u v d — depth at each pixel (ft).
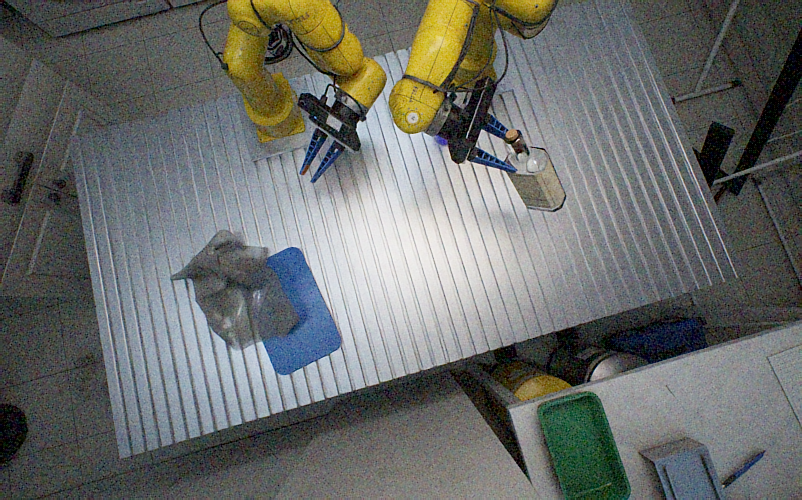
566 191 3.376
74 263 4.901
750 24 5.771
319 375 3.161
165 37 6.341
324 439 3.674
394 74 3.565
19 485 5.302
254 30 2.083
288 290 3.237
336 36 2.127
